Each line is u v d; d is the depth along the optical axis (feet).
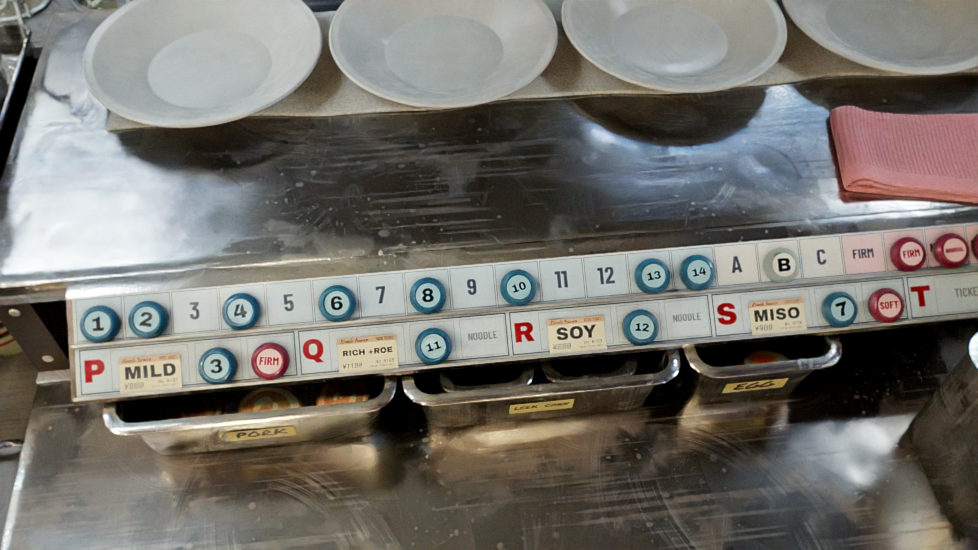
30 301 2.953
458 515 2.993
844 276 3.066
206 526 2.958
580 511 3.008
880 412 3.262
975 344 2.771
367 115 3.408
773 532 2.971
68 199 3.116
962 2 3.760
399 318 2.920
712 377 2.968
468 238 3.029
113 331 2.833
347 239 3.019
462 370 3.294
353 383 3.256
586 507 3.017
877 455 3.153
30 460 3.097
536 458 3.128
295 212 3.092
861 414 3.256
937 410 2.976
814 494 3.058
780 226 3.085
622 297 2.983
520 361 2.963
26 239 3.000
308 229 3.044
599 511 3.009
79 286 2.884
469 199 3.142
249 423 2.837
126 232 3.025
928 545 2.951
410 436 3.175
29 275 2.904
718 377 2.968
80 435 3.160
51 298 2.954
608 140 3.340
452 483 3.065
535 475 3.088
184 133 3.332
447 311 2.951
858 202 3.158
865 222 3.106
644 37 3.679
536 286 2.959
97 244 2.990
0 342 3.862
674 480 3.083
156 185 3.164
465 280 2.965
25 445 3.133
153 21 3.608
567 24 3.554
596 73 3.570
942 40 3.689
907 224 3.111
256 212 3.090
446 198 3.143
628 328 2.953
